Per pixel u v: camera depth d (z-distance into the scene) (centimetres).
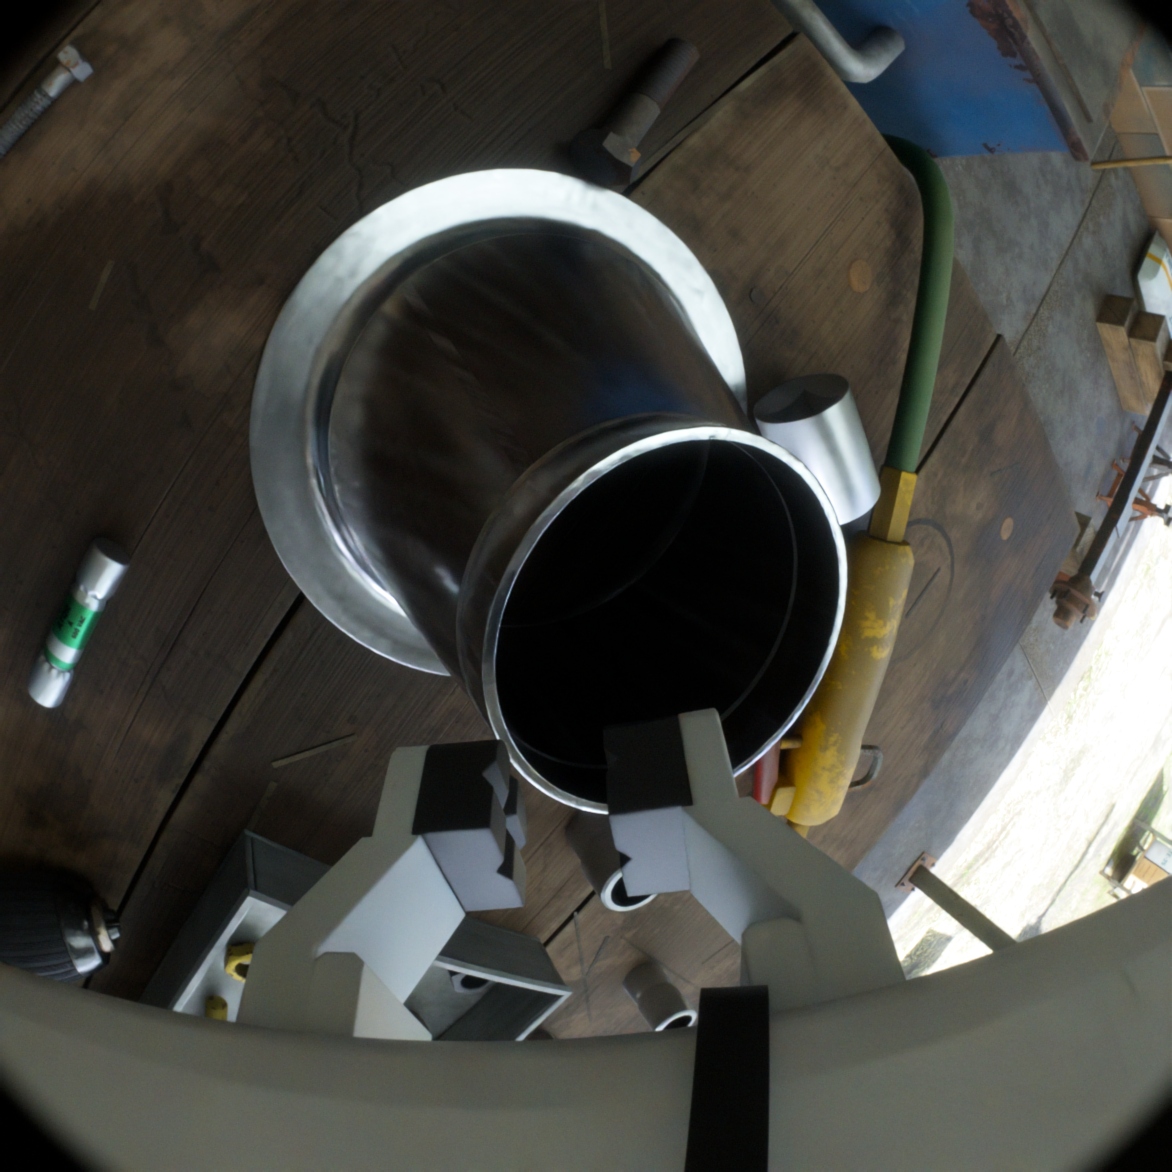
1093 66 20.2
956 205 137.7
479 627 10.7
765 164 20.7
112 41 11.2
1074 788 296.1
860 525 27.7
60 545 15.6
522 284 15.0
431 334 14.5
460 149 16.9
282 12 13.1
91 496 15.7
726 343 22.1
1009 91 22.6
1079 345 176.4
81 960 15.6
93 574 15.2
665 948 32.1
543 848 26.3
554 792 12.0
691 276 20.8
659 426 11.0
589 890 28.3
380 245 16.8
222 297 15.7
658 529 23.7
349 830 22.5
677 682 16.9
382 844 7.5
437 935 8.0
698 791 7.6
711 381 14.4
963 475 29.8
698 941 33.1
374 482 14.4
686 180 19.9
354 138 15.6
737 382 22.8
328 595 19.4
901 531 25.6
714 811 7.3
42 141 11.5
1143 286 179.2
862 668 26.2
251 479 17.7
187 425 16.4
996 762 230.3
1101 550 164.7
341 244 16.4
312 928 6.4
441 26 15.1
